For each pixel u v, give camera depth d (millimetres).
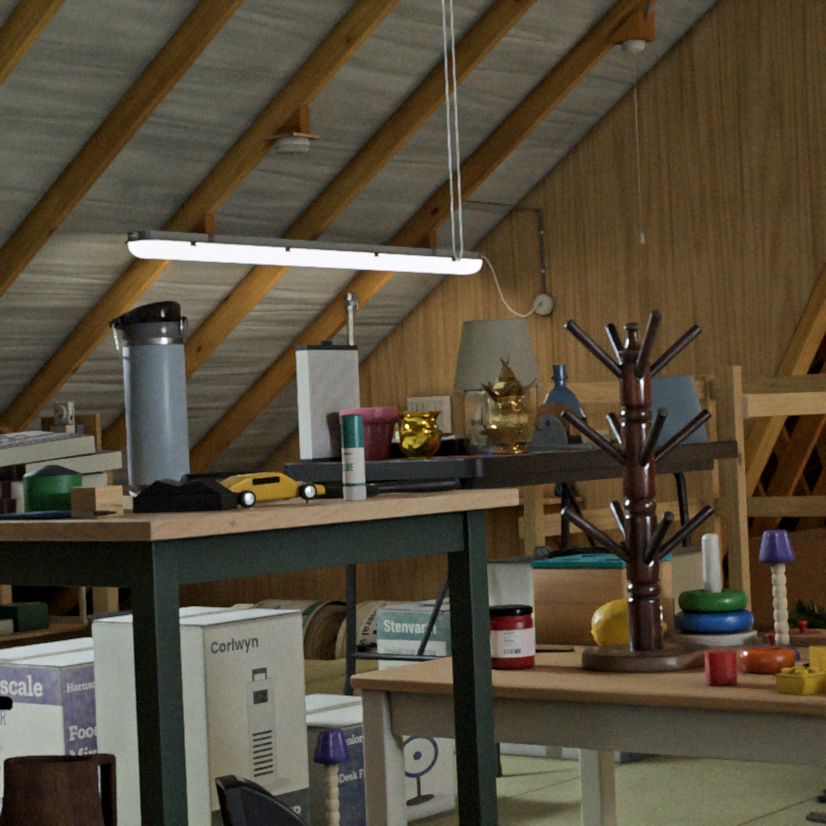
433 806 4359
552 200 8060
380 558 2354
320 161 7092
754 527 8007
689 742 2415
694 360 7682
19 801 2341
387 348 8585
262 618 3981
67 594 9017
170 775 2069
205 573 2131
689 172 7678
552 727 2534
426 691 2628
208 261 7276
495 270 8236
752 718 2363
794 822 4121
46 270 6779
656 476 7794
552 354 8075
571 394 5774
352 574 5103
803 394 6116
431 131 7314
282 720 4014
